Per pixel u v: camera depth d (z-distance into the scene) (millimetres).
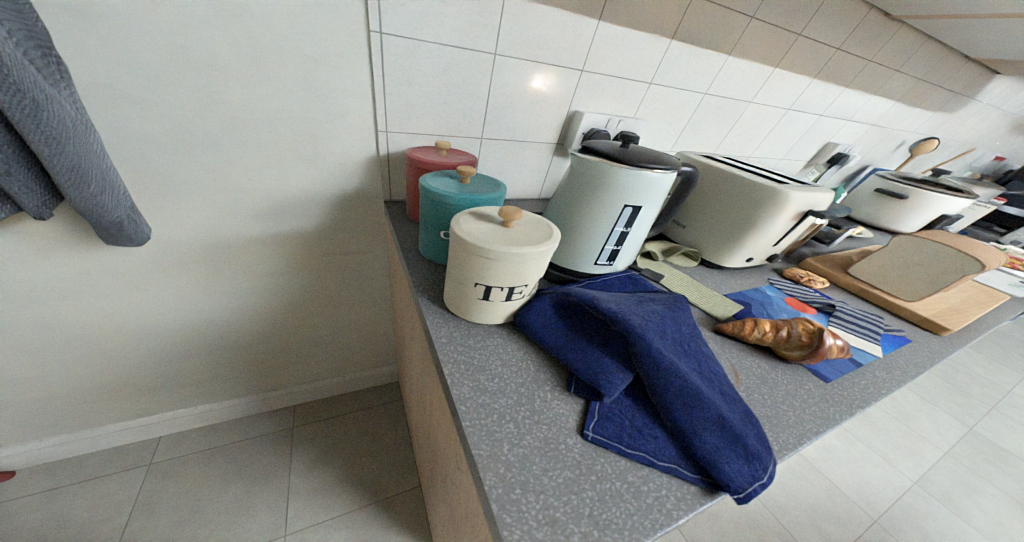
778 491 1010
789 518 948
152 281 552
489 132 559
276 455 881
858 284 554
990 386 1619
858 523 966
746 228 494
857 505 1011
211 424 922
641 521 219
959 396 1519
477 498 248
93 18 323
